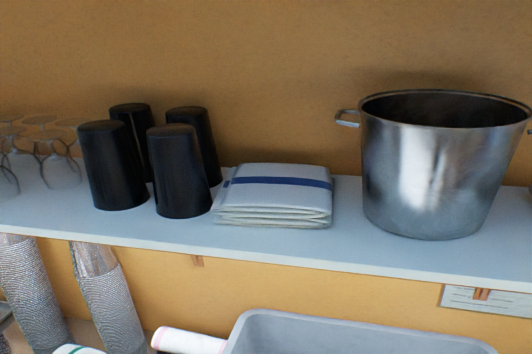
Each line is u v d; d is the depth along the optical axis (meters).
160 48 0.720
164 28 0.699
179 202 0.626
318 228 0.604
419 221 0.549
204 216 0.645
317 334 0.994
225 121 0.768
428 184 0.511
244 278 0.984
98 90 0.794
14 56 0.795
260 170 0.703
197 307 1.083
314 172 0.694
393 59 0.644
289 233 0.594
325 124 0.727
